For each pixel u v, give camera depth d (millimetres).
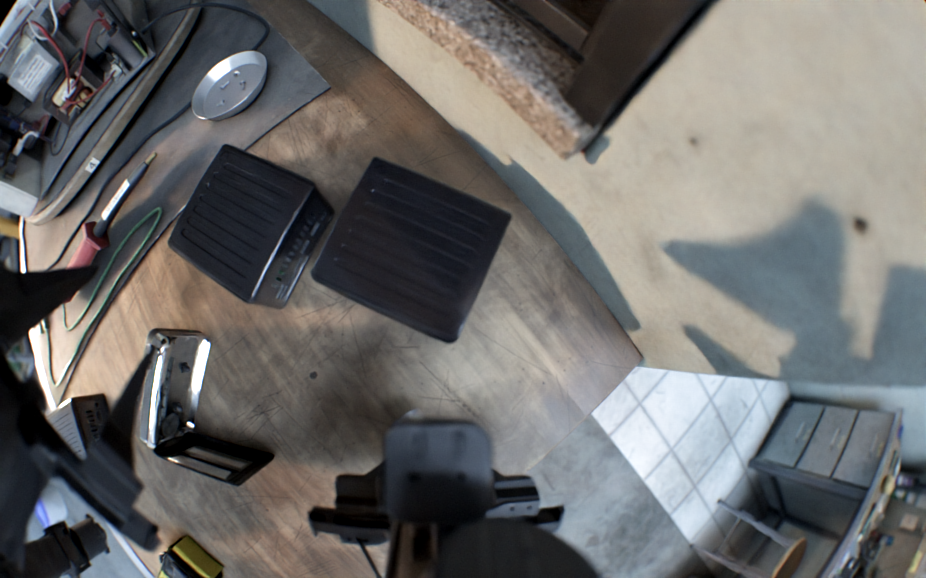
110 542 812
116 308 253
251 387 272
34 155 156
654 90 123
